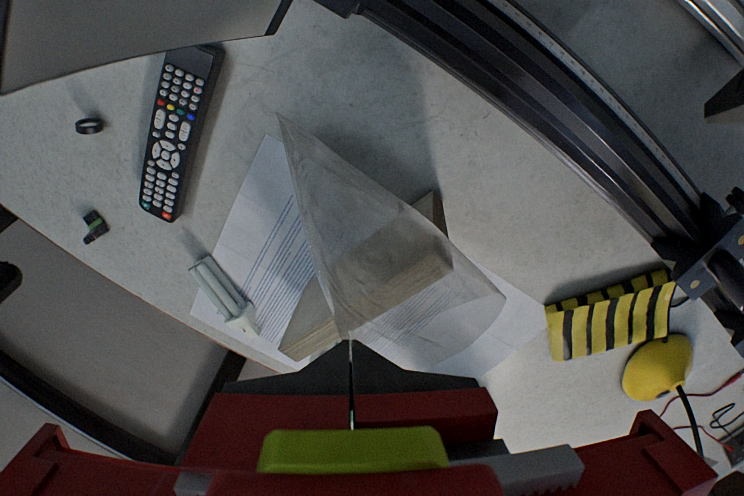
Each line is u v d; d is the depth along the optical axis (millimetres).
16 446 569
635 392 433
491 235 356
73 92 307
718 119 74
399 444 63
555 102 203
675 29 229
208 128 322
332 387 101
